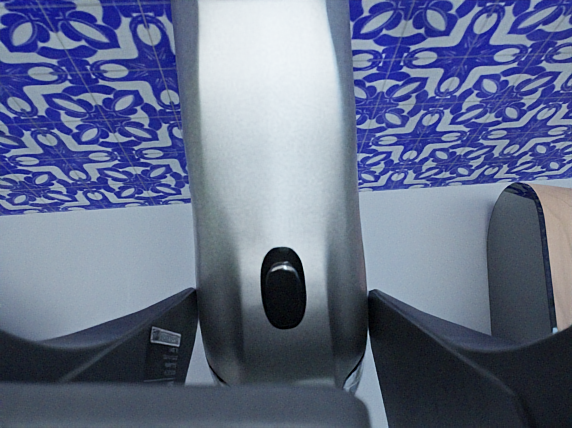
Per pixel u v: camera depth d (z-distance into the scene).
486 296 0.284
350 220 0.131
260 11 0.119
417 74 0.198
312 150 0.126
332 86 0.123
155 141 0.226
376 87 0.203
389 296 0.135
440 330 0.095
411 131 0.241
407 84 0.203
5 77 0.175
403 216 0.302
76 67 0.174
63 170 0.243
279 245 0.128
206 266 0.131
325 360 0.132
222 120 0.123
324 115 0.124
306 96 0.123
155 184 0.268
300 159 0.126
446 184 0.309
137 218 0.291
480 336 0.090
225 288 0.131
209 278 0.131
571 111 0.238
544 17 0.173
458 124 0.239
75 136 0.215
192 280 0.278
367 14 0.163
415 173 0.289
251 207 0.127
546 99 0.225
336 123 0.125
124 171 0.251
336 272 0.132
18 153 0.224
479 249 0.296
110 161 0.239
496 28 0.176
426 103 0.218
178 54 0.124
